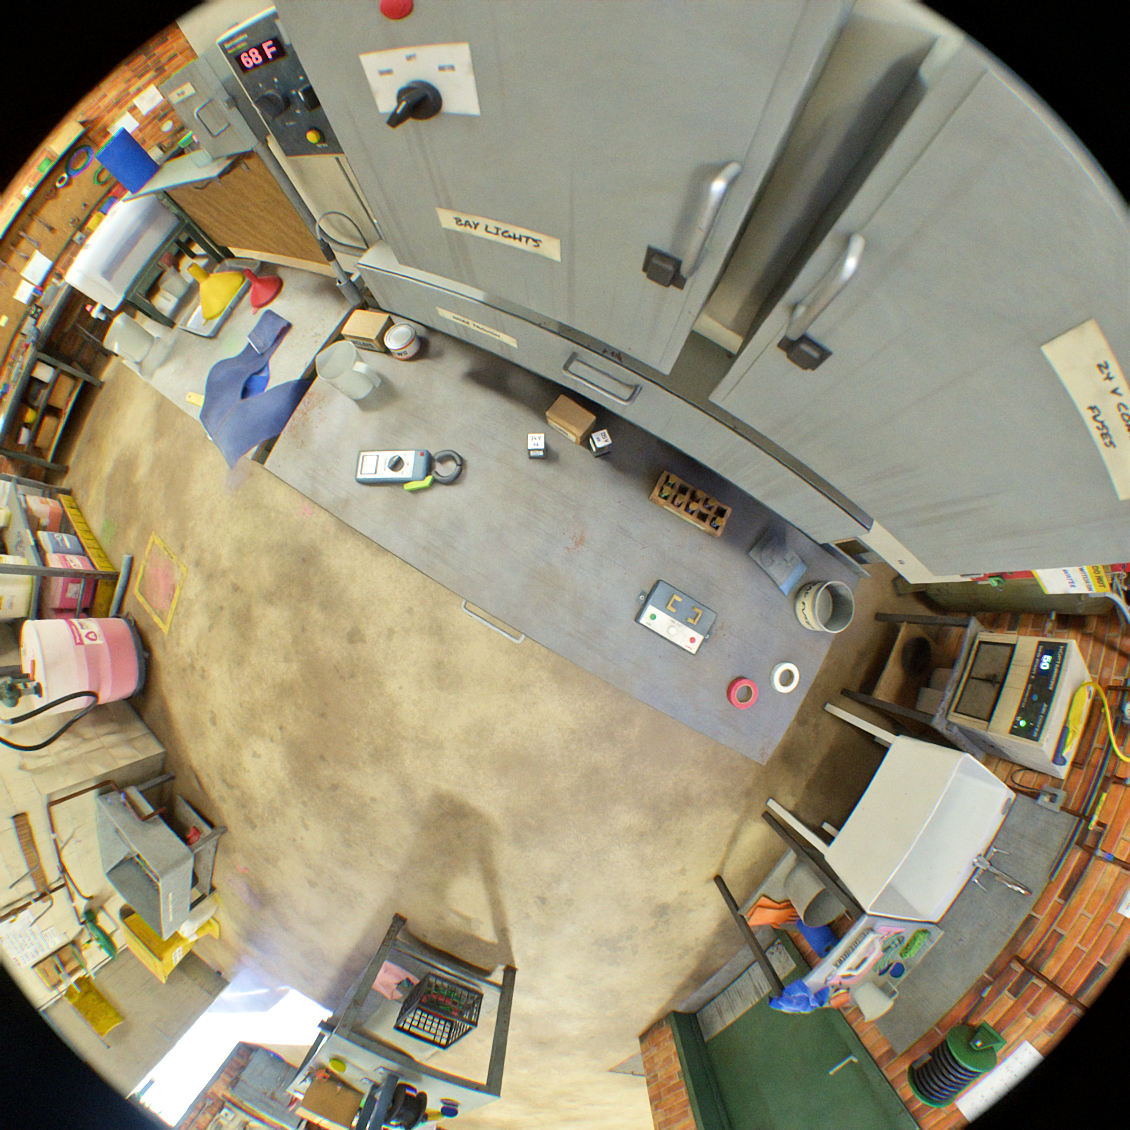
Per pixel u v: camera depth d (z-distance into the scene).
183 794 1.610
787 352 0.238
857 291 0.156
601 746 1.628
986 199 0.051
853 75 0.069
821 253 0.150
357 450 0.801
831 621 0.764
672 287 0.244
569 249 0.253
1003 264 0.071
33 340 0.748
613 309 0.302
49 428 1.362
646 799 1.619
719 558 0.792
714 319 0.422
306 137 0.225
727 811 1.614
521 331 0.488
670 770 1.623
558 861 1.608
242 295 0.885
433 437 0.801
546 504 0.796
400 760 1.626
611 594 0.790
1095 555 0.128
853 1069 0.506
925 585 1.452
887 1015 0.588
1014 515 0.190
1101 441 0.080
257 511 1.665
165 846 1.140
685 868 1.604
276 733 1.628
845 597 0.728
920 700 1.385
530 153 0.169
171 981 1.085
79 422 1.705
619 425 0.801
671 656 0.786
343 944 1.581
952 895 0.749
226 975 1.543
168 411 1.692
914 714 1.129
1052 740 0.543
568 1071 1.531
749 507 0.795
